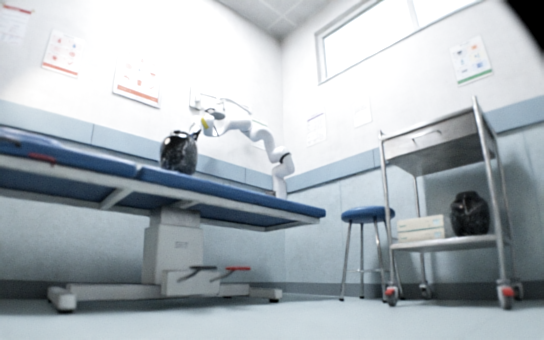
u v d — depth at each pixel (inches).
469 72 64.40
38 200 54.46
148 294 54.79
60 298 38.32
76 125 66.32
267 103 111.24
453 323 32.13
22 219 57.75
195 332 29.41
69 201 58.14
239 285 68.47
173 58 86.99
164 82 83.98
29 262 57.59
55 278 60.39
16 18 59.36
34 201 54.66
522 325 26.99
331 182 94.18
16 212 57.16
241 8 106.67
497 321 31.10
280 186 79.39
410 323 33.86
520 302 48.90
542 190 51.59
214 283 59.25
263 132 77.23
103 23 73.85
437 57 71.00
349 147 90.35
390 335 27.25
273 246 102.89
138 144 75.73
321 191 96.89
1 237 54.81
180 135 55.31
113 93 73.84
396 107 79.37
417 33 75.65
